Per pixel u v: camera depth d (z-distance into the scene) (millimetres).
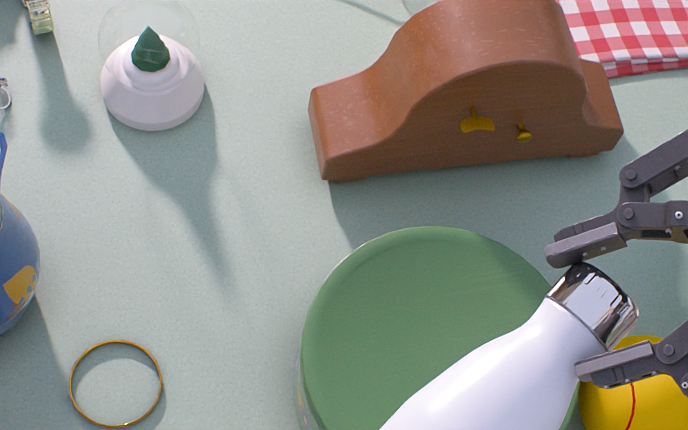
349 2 959
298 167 889
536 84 800
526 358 505
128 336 810
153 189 858
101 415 785
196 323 824
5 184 837
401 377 747
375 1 965
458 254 790
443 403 499
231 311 832
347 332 752
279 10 943
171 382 803
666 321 897
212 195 865
